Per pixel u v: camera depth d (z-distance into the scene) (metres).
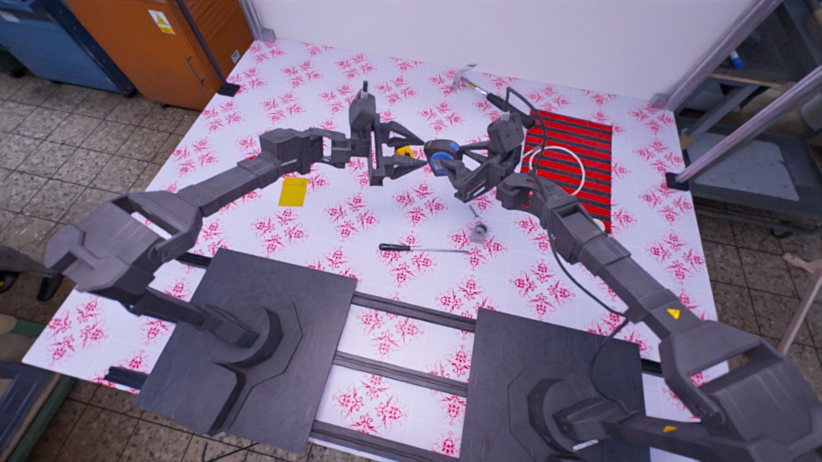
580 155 1.011
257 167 0.457
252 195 0.923
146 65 1.766
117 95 2.168
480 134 1.049
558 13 0.964
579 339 0.724
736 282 1.649
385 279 0.816
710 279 1.653
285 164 0.490
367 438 0.634
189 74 1.752
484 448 0.626
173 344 0.701
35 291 1.552
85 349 0.726
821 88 1.041
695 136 1.331
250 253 0.841
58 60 1.939
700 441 0.331
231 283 0.766
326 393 0.696
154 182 0.936
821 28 1.069
